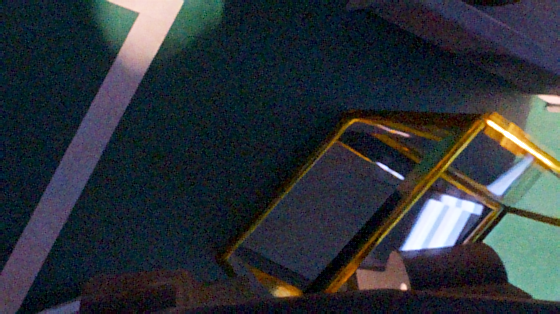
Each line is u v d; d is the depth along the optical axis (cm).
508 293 11.6
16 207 23.7
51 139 23.6
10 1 22.4
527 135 29.5
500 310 8.6
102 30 23.4
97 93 23.7
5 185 23.4
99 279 13.2
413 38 27.0
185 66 24.5
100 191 24.5
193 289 13.9
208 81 24.9
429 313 8.6
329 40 26.0
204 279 26.3
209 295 15.1
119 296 12.7
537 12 28.3
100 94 23.8
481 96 28.5
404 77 27.2
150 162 24.8
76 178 24.1
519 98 29.0
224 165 25.7
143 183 24.9
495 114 28.8
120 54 23.7
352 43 26.3
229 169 25.8
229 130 25.5
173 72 24.4
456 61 27.5
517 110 29.1
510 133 17.7
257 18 25.0
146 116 24.4
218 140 25.4
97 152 24.1
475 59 26.0
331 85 26.3
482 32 21.0
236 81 25.2
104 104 23.9
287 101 25.9
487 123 17.6
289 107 26.0
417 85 27.5
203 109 25.0
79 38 23.2
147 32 23.8
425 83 27.6
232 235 26.3
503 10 27.8
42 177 23.8
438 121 19.2
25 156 23.5
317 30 25.7
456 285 12.5
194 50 24.5
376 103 27.1
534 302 8.6
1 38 22.5
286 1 25.2
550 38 28.7
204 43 24.5
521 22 28.1
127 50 23.8
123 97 24.0
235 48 24.9
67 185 24.0
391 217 17.2
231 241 25.8
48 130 23.5
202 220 25.8
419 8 20.6
